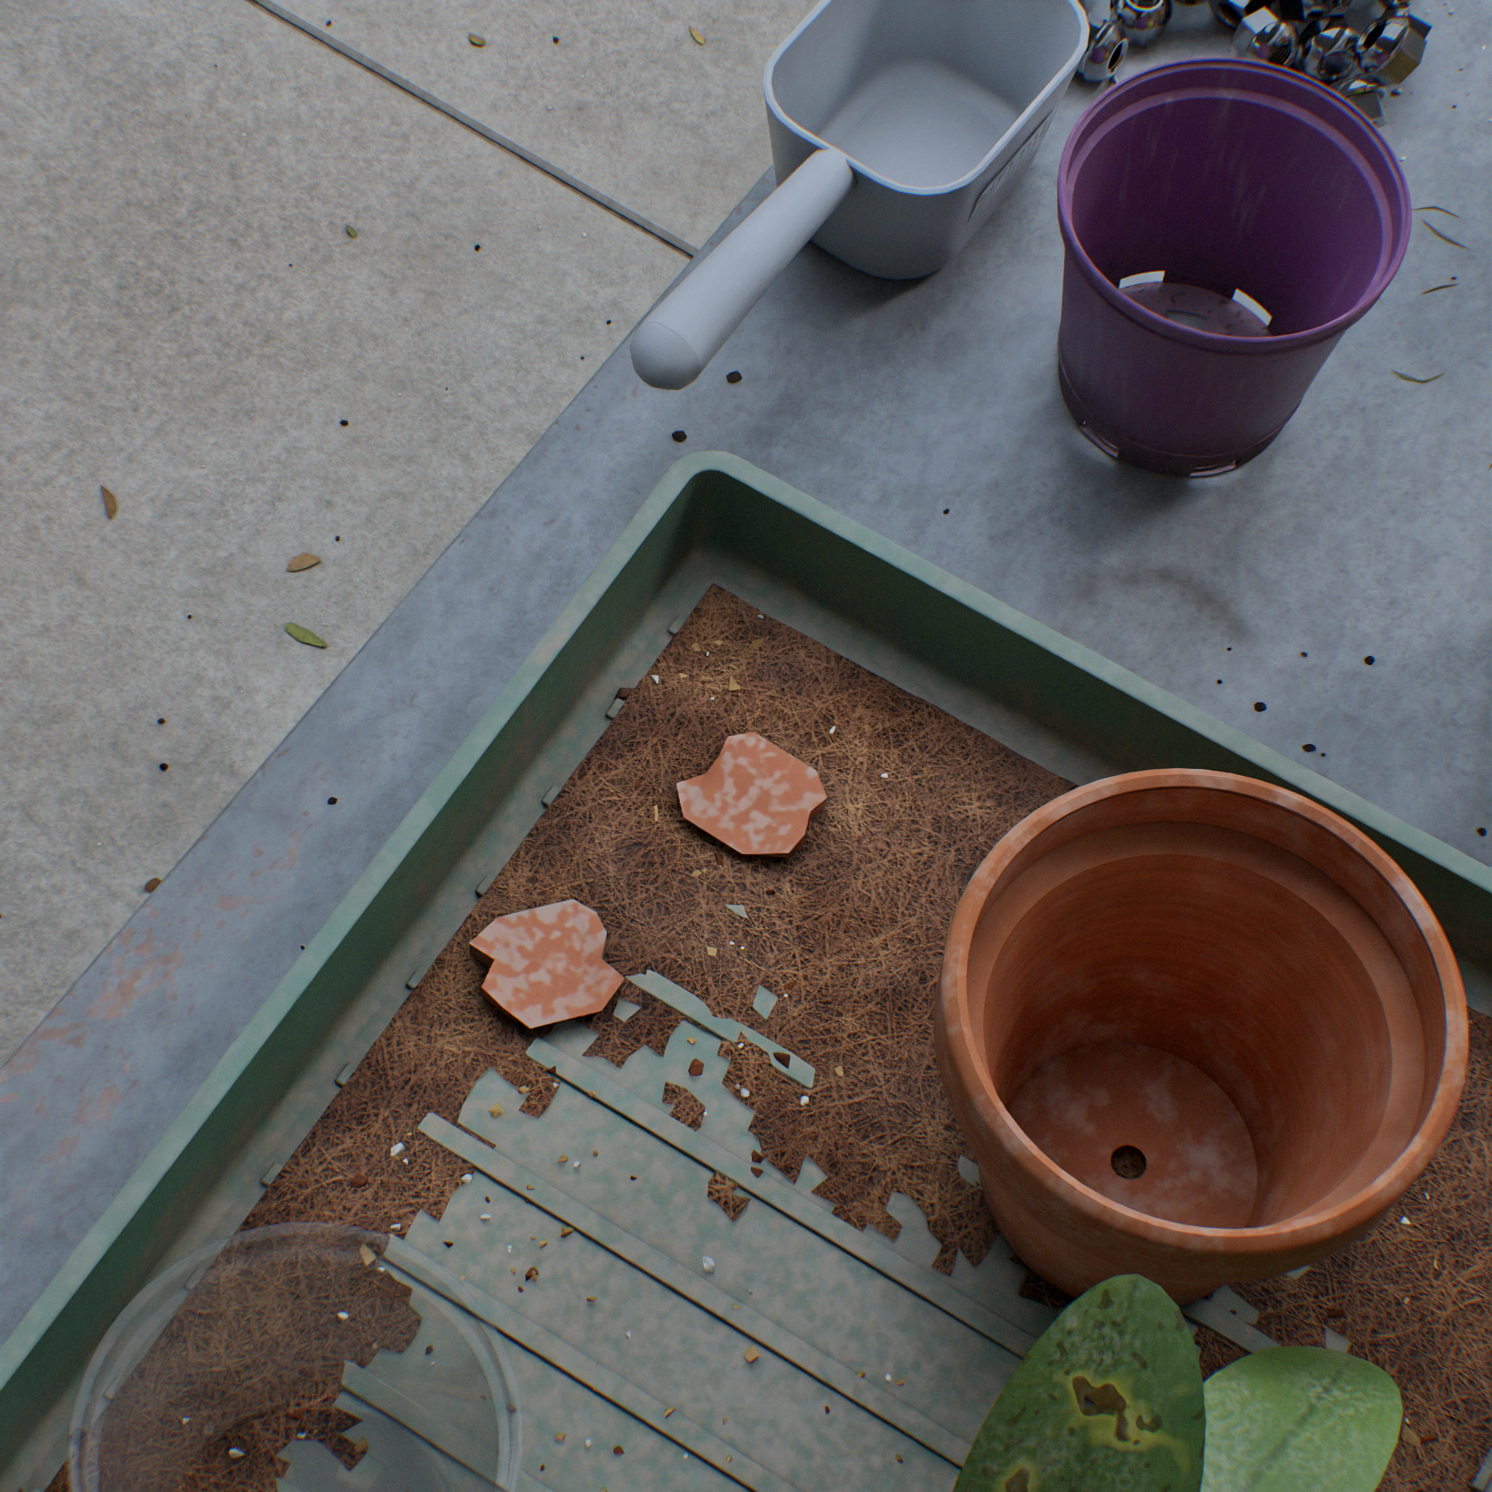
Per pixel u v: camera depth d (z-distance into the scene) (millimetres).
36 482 2146
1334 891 965
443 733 1101
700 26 2367
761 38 2365
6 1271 1002
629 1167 1026
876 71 1239
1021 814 1091
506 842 1078
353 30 2345
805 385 1179
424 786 1091
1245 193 1166
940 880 1078
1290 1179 999
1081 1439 788
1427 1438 998
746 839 1076
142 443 2166
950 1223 1022
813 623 1126
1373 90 1232
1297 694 1129
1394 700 1130
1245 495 1168
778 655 1115
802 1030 1050
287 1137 1024
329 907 1067
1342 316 1074
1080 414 1169
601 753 1092
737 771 1088
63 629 2094
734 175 2304
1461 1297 1021
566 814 1081
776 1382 996
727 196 2295
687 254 2276
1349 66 1250
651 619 1121
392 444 2178
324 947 1006
